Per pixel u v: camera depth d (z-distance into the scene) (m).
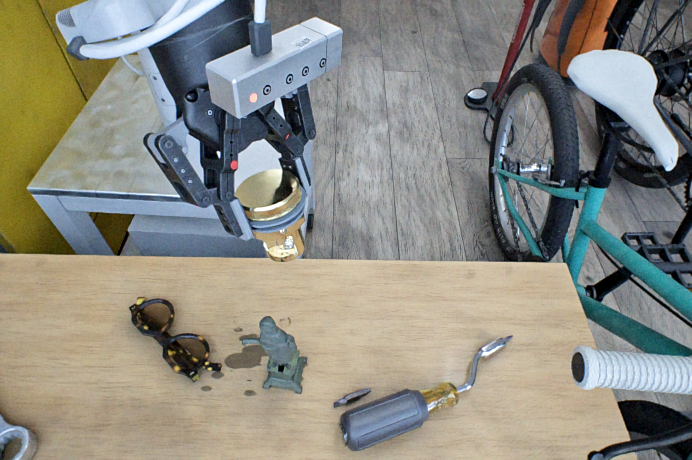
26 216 0.795
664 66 1.175
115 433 0.442
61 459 0.426
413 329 0.520
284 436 0.443
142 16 0.234
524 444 0.442
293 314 0.529
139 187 0.708
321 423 0.452
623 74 0.713
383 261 0.580
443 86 1.804
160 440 0.439
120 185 0.710
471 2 2.293
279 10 2.196
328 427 0.450
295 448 0.437
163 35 0.216
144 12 0.235
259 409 0.459
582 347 0.354
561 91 0.918
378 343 0.508
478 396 0.472
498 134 1.288
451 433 0.448
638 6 1.388
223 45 0.281
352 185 1.438
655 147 0.611
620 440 0.446
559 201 0.904
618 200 1.419
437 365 0.493
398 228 1.328
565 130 0.887
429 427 0.451
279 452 0.434
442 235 1.315
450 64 1.910
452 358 0.498
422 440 0.443
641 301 1.184
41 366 0.483
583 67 0.728
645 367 0.342
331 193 1.414
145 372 0.481
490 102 1.717
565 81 1.771
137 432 0.443
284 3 2.245
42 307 0.528
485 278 0.566
